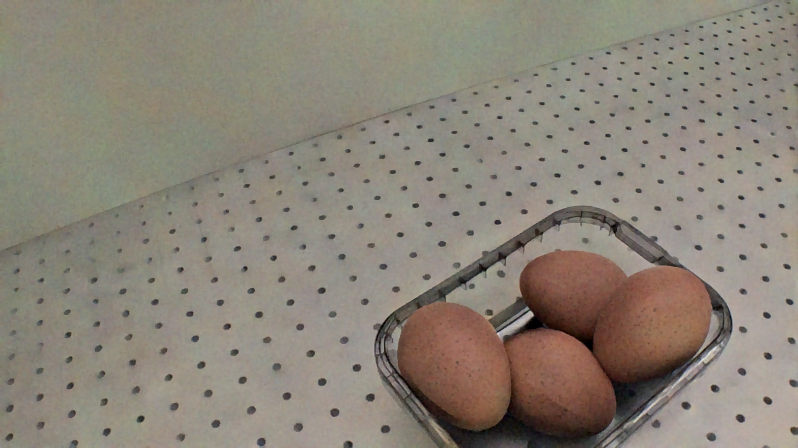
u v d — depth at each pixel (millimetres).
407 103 595
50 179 484
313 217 497
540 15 587
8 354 421
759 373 356
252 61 496
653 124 547
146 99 477
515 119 568
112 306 448
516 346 327
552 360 313
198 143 526
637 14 639
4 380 404
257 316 435
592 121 559
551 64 635
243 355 406
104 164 498
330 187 522
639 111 563
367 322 417
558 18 598
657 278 307
